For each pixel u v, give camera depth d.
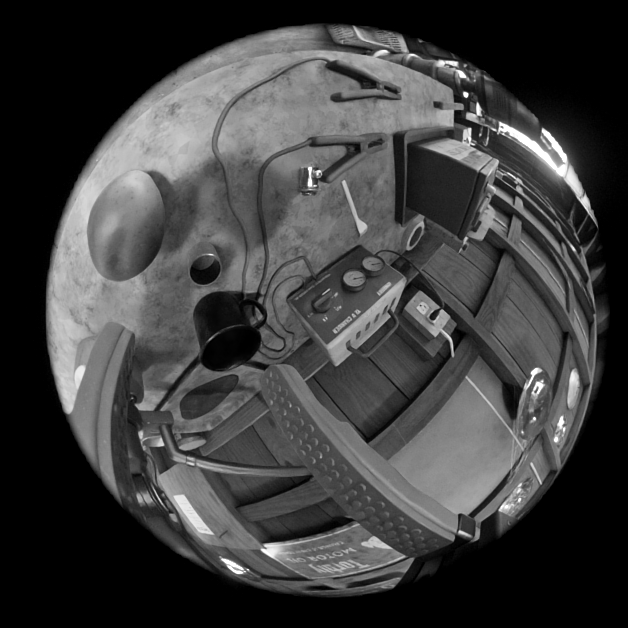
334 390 0.541
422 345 0.452
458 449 0.341
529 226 0.536
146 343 0.157
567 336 0.243
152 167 0.059
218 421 0.433
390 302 0.324
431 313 0.424
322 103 0.106
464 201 0.218
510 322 0.457
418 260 0.542
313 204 0.224
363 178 0.239
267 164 0.138
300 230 0.244
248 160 0.126
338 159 0.187
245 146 0.111
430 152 0.191
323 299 0.278
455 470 0.305
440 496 0.267
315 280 0.325
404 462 0.378
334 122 0.136
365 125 0.156
